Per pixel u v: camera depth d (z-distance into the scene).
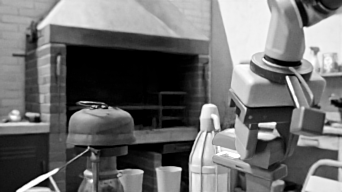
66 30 2.721
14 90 3.244
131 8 3.131
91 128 0.749
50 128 2.664
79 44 2.774
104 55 3.585
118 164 3.708
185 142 3.485
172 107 3.379
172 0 4.095
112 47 2.920
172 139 3.207
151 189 3.173
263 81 0.418
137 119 3.775
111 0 3.065
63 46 2.716
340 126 2.560
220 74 4.243
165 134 3.170
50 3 3.403
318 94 0.438
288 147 0.476
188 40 3.290
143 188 3.287
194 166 0.957
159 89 3.911
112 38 2.911
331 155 3.094
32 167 2.604
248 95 0.421
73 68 3.428
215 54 4.316
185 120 3.519
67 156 3.491
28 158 2.589
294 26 0.395
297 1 0.388
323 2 0.360
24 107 3.288
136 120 3.656
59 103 2.662
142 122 3.805
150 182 3.192
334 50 3.074
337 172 3.049
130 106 3.073
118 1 3.098
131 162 3.477
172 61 3.701
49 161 2.661
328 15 0.376
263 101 0.426
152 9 3.250
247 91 0.421
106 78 3.599
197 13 4.274
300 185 3.221
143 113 3.503
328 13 0.374
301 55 0.419
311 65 0.434
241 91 0.434
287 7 0.386
